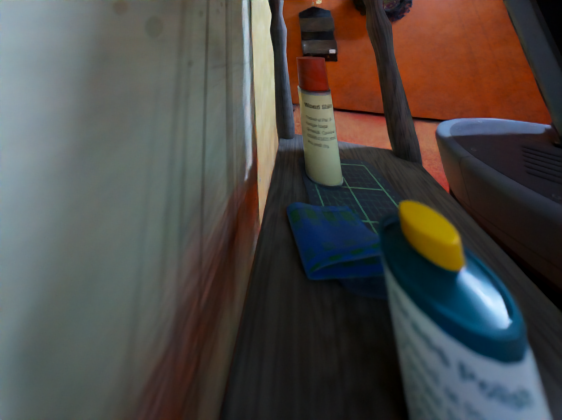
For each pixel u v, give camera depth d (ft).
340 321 0.448
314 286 0.513
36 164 0.277
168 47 0.575
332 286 0.512
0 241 0.239
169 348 0.466
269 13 2.609
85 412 0.301
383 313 0.460
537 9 1.123
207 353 0.603
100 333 0.331
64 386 0.281
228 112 0.950
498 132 1.183
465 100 2.640
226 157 0.877
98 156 0.357
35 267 0.265
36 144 0.279
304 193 0.819
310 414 0.339
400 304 0.324
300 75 1.023
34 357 0.256
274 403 0.349
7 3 0.266
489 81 2.595
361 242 0.568
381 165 0.987
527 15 1.152
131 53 0.449
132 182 0.418
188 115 0.635
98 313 0.332
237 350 0.410
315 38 3.539
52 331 0.275
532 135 1.140
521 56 2.537
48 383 0.266
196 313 0.573
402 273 0.324
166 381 0.449
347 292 0.499
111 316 0.351
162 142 0.513
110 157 0.378
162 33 0.556
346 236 0.598
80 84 0.341
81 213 0.323
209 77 0.800
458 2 2.911
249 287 0.513
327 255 0.541
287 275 0.538
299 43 3.670
